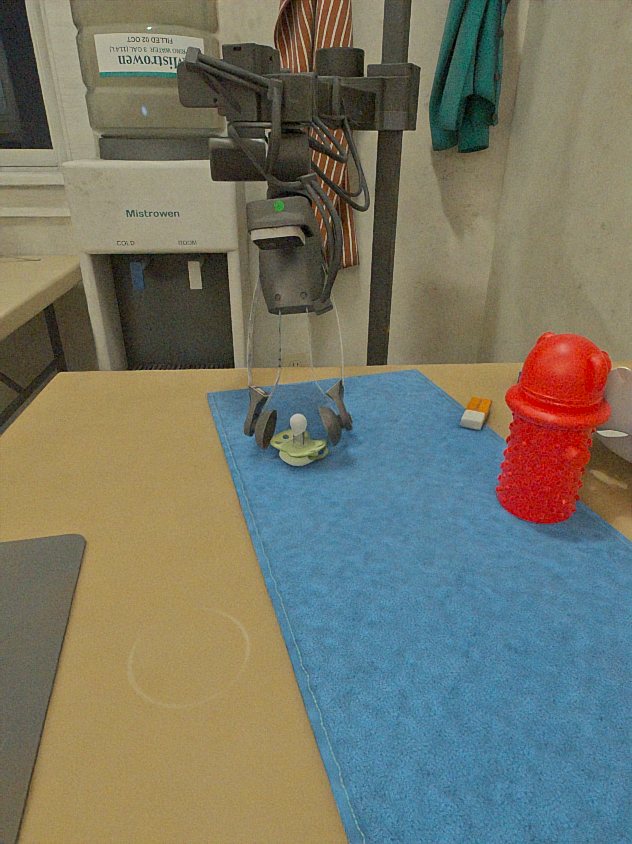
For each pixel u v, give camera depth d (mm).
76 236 1040
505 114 1326
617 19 915
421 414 629
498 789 269
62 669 333
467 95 1171
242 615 371
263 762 284
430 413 632
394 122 929
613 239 941
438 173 1378
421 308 1535
